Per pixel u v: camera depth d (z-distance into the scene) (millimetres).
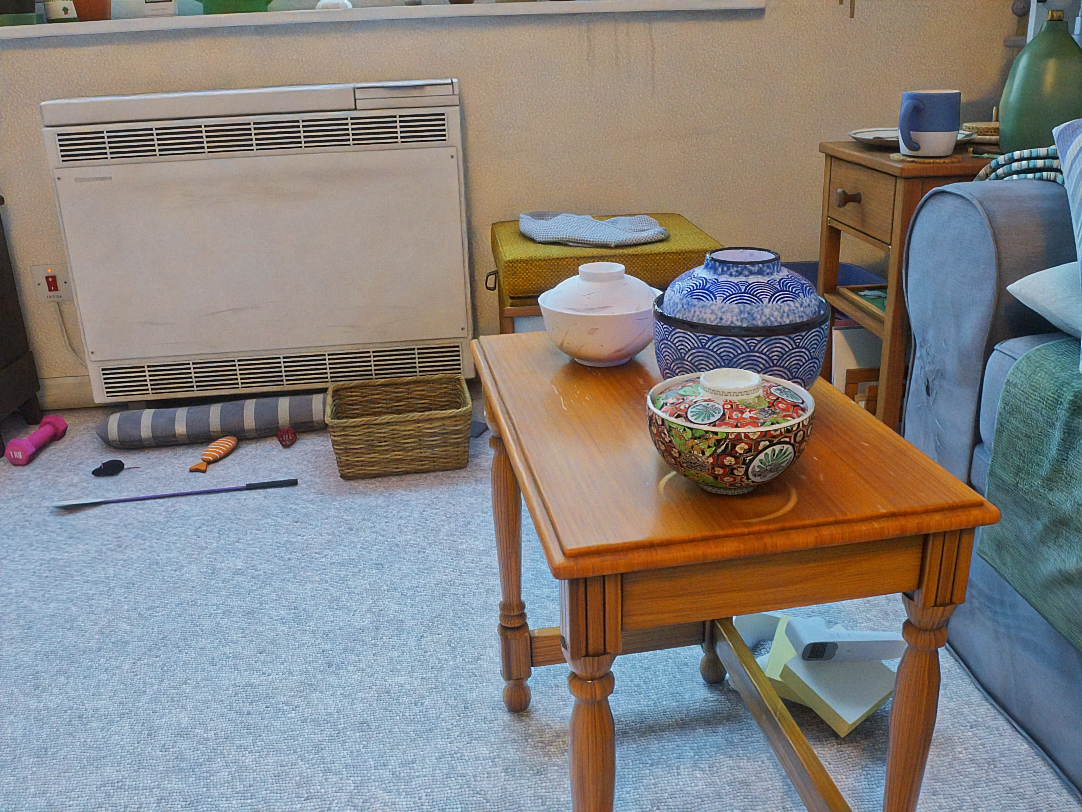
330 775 1105
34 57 2008
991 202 1140
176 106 1931
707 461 637
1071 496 934
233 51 2051
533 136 2185
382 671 1289
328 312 2095
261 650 1340
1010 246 1112
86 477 1898
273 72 2075
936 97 1333
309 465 1922
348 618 1410
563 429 802
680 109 2200
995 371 1090
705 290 763
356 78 2099
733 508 661
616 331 903
